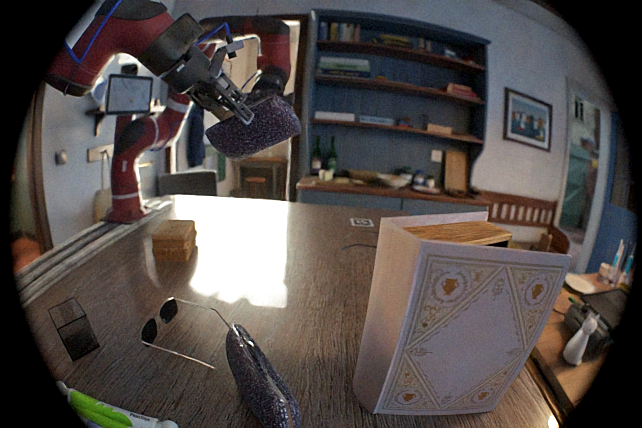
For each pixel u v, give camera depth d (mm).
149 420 236
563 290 840
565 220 4648
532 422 252
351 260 835
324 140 2135
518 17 1644
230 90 380
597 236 2182
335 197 1821
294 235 996
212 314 533
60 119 994
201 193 2189
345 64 1731
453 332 275
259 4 1814
